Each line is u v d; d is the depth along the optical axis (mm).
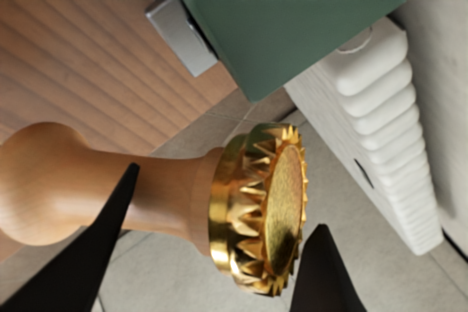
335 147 1160
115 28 200
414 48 628
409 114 589
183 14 155
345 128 673
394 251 1524
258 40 154
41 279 104
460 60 529
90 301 105
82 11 187
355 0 162
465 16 455
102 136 243
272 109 1781
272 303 1612
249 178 126
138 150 265
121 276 1878
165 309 1755
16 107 207
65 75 206
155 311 1768
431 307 1433
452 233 1387
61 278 106
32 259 1784
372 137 594
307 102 1001
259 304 1628
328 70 480
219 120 1680
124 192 133
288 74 175
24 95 204
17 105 206
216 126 1698
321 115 875
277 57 165
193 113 263
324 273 148
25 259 1763
